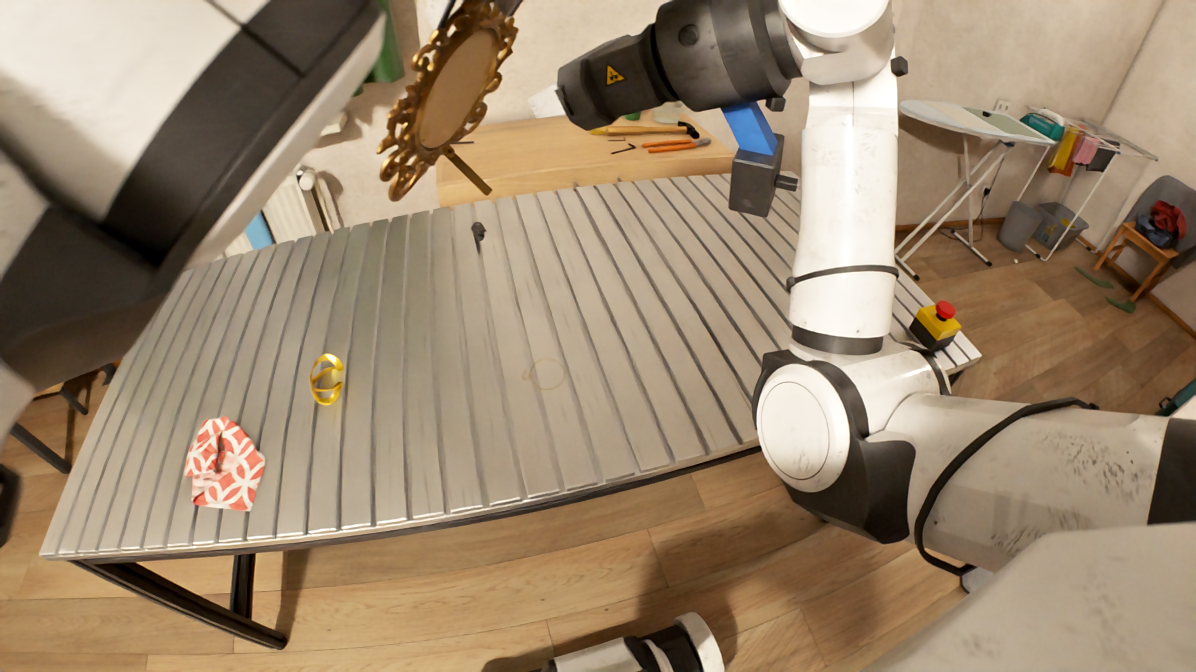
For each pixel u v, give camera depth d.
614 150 1.359
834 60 0.236
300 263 0.917
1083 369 1.703
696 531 1.293
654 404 0.672
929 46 1.658
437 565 1.204
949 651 0.058
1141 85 1.904
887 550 1.201
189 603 0.689
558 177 1.280
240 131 0.058
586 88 0.306
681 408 0.667
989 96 1.927
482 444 0.621
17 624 0.805
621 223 1.006
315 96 0.064
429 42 0.304
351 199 1.592
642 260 0.912
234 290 0.857
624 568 1.217
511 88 1.485
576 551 1.253
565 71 0.311
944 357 0.735
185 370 0.693
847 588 1.133
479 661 1.019
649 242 0.956
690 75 0.280
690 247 0.947
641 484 0.652
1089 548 0.062
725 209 1.062
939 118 1.560
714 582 1.180
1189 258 1.839
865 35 0.199
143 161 0.051
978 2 1.508
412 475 0.583
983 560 0.164
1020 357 1.770
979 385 1.654
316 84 0.064
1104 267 2.459
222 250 0.074
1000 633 0.056
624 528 1.304
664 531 1.296
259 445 0.610
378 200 1.632
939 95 1.871
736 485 1.396
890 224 0.249
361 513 0.538
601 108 0.321
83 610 0.901
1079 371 1.695
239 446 0.586
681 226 1.002
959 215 2.585
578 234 0.973
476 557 1.229
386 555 1.212
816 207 0.263
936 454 0.193
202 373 0.690
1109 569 0.053
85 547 0.434
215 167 0.058
